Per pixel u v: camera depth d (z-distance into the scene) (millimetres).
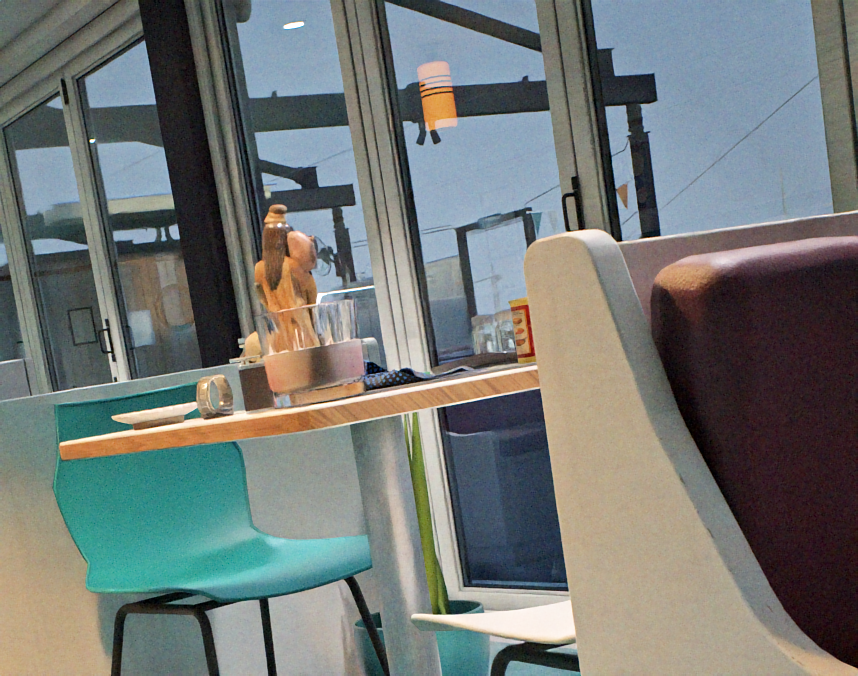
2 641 3025
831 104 3093
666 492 1069
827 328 1089
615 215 3727
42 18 5731
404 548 2228
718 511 1055
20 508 3029
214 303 5240
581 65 3656
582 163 3722
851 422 1119
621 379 1081
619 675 1154
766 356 1061
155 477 2958
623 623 1137
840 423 1113
